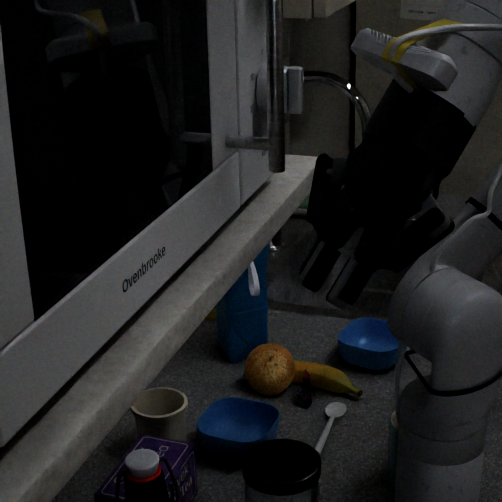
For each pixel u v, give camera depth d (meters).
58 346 0.480
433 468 0.931
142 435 1.132
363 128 1.699
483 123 2.658
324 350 1.475
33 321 0.458
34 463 0.451
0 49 0.401
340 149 2.734
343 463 1.195
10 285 0.431
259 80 0.736
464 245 0.926
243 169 0.732
